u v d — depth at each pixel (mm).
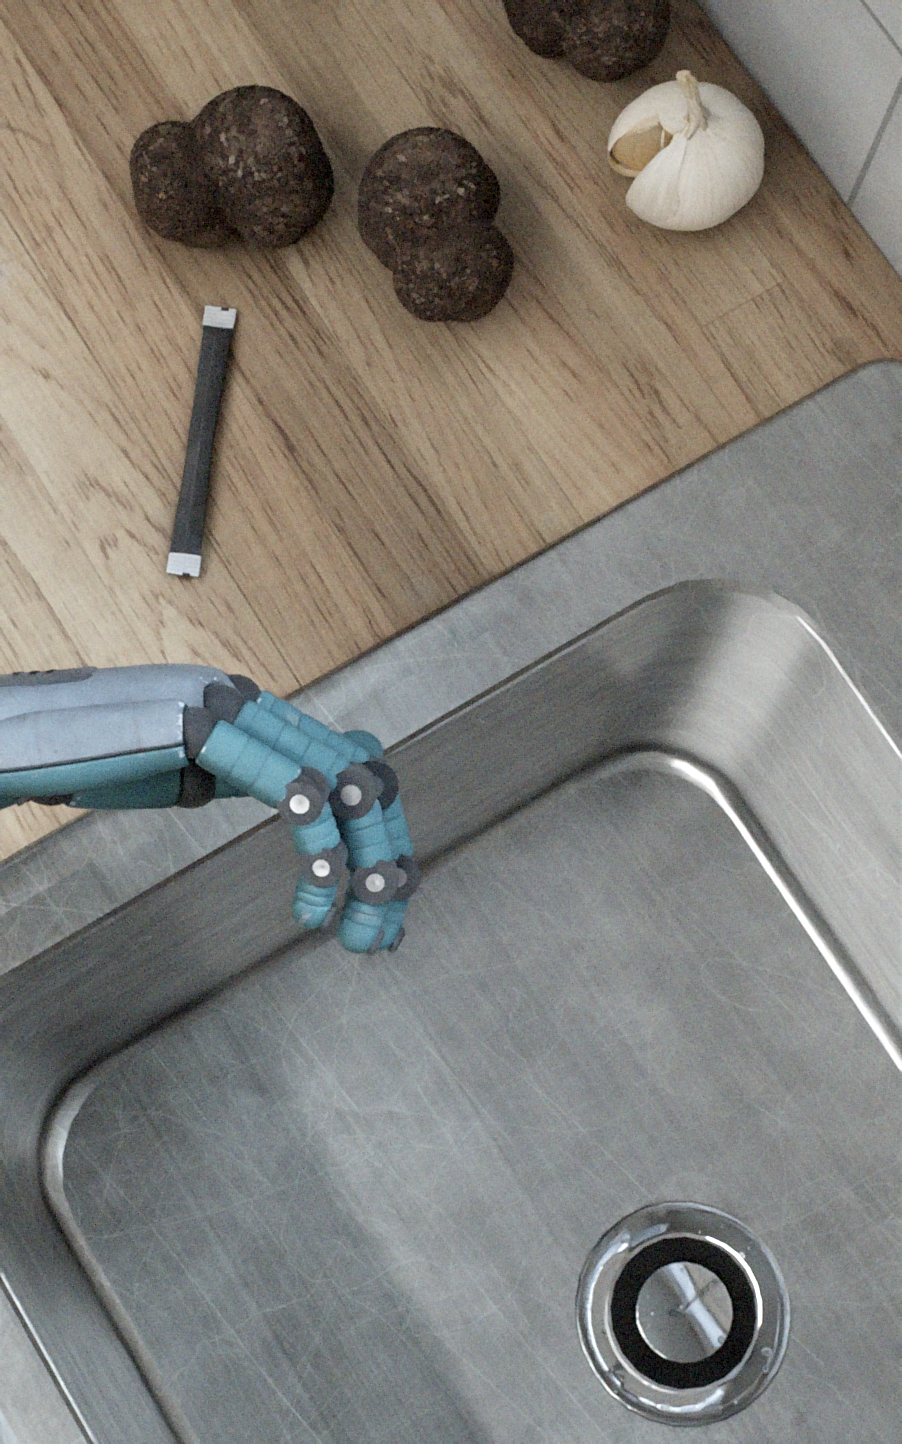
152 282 856
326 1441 900
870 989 957
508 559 831
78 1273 895
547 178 878
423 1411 905
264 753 633
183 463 836
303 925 647
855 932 940
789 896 974
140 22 889
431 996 954
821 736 870
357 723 807
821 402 852
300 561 827
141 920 803
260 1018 947
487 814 955
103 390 842
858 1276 929
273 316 855
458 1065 946
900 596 833
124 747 627
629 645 861
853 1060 956
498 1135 938
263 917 892
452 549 831
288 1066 942
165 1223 921
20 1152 888
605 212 875
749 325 864
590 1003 957
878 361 860
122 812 792
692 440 849
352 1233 924
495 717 840
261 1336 910
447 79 889
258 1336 910
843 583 833
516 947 962
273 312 855
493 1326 916
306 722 672
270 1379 905
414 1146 935
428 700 811
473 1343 914
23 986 790
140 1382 885
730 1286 925
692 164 838
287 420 843
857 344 865
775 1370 915
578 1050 951
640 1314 917
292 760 649
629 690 913
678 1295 920
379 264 864
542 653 819
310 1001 951
